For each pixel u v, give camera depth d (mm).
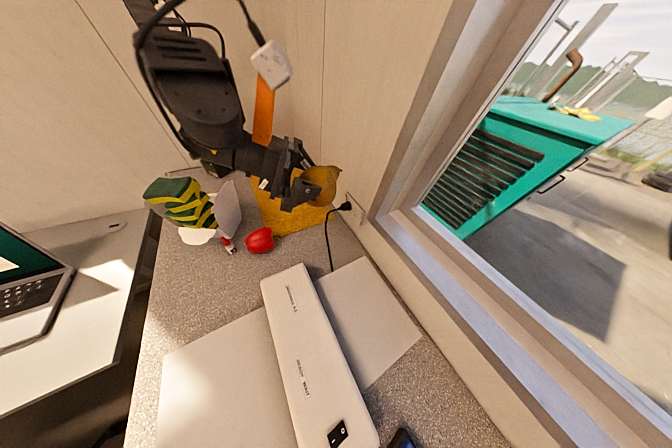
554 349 281
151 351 332
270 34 585
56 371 404
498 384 293
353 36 334
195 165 761
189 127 146
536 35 211
